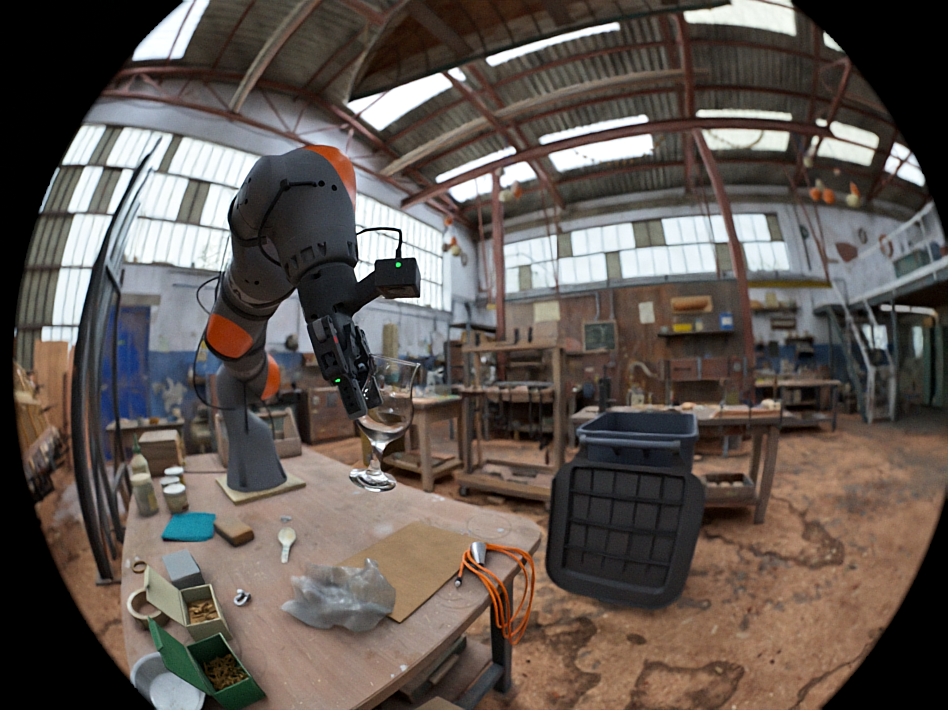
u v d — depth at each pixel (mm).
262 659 192
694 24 1694
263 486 744
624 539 1027
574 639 895
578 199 7346
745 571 980
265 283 370
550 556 1197
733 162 4327
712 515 1671
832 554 678
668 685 512
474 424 5029
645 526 984
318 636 277
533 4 1499
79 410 478
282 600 332
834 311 3330
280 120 3627
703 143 3199
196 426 2595
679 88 3094
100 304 673
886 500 640
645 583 940
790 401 4321
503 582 469
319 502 761
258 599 312
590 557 1101
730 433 1526
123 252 867
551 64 3417
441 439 4890
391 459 3048
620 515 1054
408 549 563
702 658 578
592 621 989
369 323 5850
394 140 5434
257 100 3030
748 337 3196
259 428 794
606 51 2881
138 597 138
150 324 2267
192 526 436
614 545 1047
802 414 3113
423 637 317
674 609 924
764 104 2519
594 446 1214
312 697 163
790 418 1223
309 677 194
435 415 2748
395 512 750
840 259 3559
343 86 3829
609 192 6845
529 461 3584
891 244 2114
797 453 2270
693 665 563
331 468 1083
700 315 3604
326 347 261
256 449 764
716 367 3073
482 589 442
